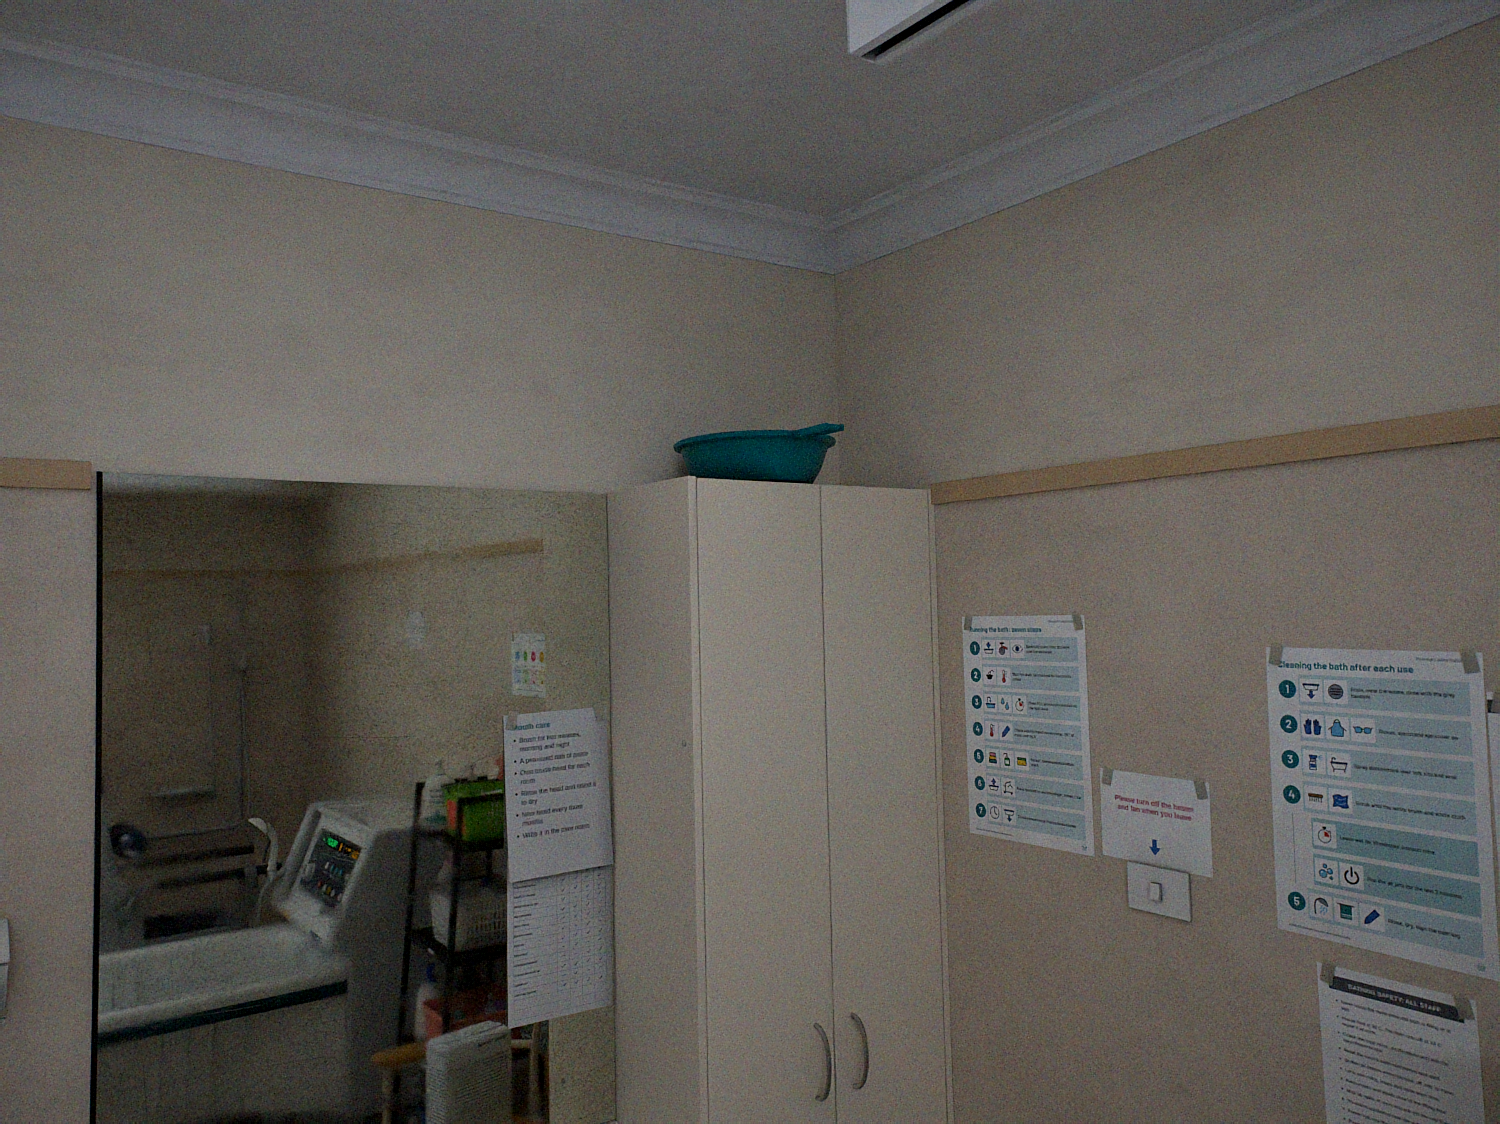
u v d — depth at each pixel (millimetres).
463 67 1802
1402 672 1633
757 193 2370
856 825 2222
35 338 1756
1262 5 1677
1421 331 1617
